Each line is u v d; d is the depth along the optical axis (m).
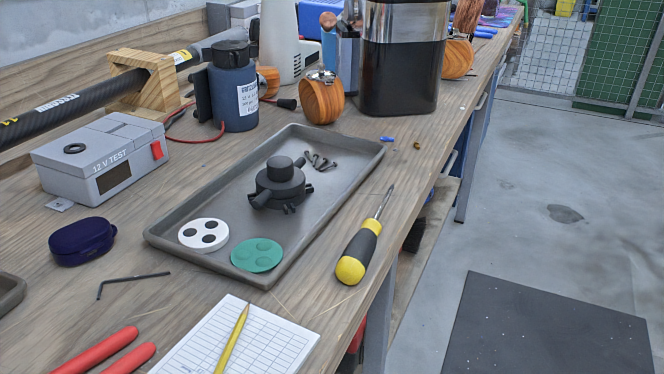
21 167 0.686
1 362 0.412
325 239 0.562
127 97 0.845
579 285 1.791
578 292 1.760
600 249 1.971
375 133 0.800
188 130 0.796
